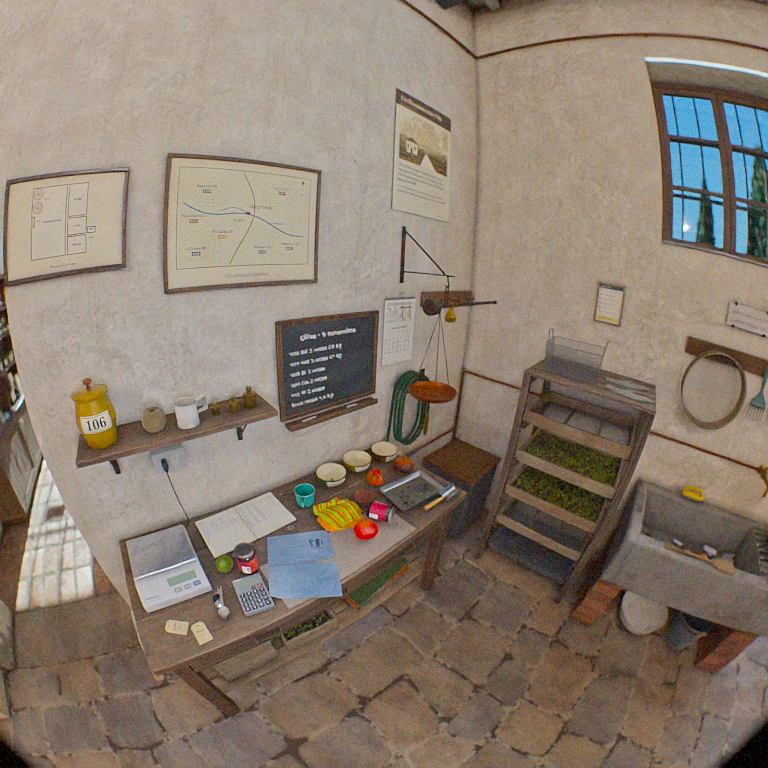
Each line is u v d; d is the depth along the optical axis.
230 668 0.817
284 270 1.213
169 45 0.613
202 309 1.033
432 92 1.498
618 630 1.084
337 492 1.425
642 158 1.148
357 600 1.332
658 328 1.304
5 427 1.367
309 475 1.534
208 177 0.906
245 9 0.713
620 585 1.026
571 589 1.495
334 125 1.178
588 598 1.215
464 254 2.050
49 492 1.743
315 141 1.146
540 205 1.702
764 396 0.812
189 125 0.798
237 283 1.087
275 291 1.220
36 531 1.307
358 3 0.995
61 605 0.908
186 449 1.087
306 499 1.288
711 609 0.601
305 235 1.235
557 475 1.448
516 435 1.583
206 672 0.829
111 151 0.650
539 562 1.636
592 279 1.561
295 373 1.363
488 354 2.186
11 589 0.748
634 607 1.193
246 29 0.762
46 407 0.675
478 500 2.110
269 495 1.345
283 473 1.447
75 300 0.706
